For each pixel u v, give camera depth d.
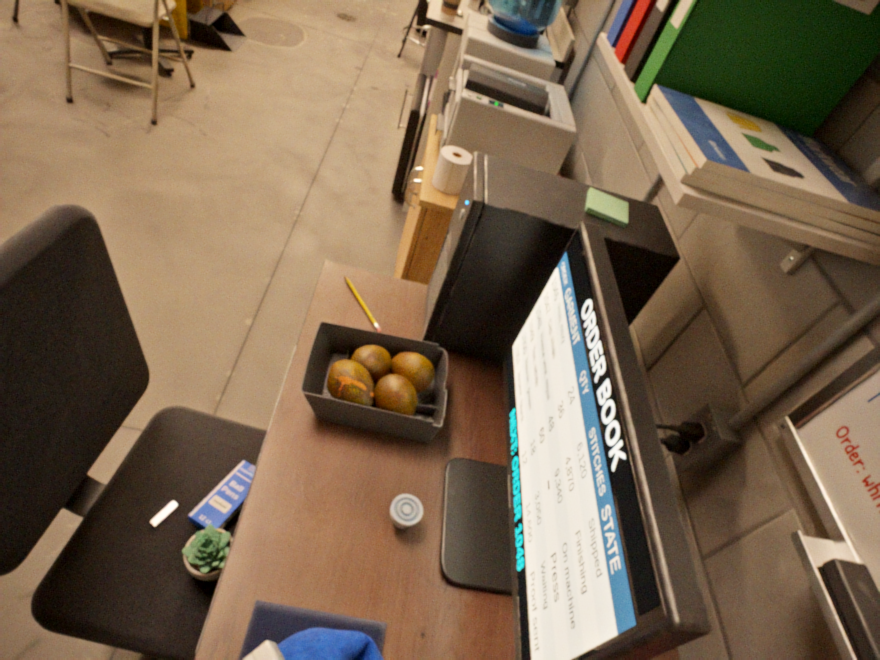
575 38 2.221
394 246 2.517
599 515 0.523
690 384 0.980
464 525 0.845
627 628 0.438
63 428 0.817
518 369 0.877
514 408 0.852
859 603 0.534
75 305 0.784
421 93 2.571
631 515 0.470
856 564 0.567
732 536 0.799
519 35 1.848
